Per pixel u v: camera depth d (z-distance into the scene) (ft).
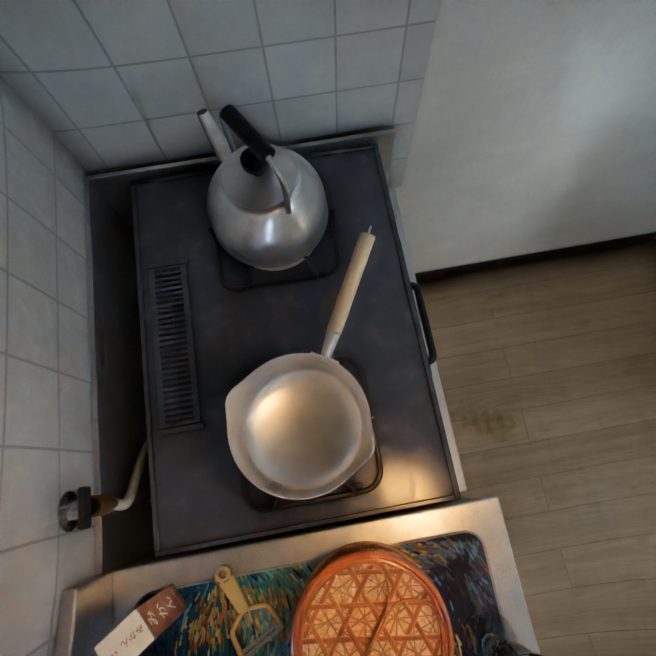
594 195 4.472
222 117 2.044
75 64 2.250
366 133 2.941
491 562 2.312
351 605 1.972
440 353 5.487
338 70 2.530
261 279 2.744
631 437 5.212
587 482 5.084
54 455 2.089
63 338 2.323
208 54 2.302
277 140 2.962
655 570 4.860
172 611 2.099
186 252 2.794
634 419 5.265
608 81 3.027
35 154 2.379
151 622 1.910
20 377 1.951
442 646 1.912
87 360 2.521
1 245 1.986
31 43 2.152
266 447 2.330
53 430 2.112
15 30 2.106
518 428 5.246
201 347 2.633
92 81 2.342
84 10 2.044
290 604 2.261
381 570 1.988
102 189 2.972
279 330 2.657
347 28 2.300
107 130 2.646
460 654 2.201
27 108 2.407
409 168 3.520
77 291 2.543
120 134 2.690
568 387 5.369
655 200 4.826
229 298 2.712
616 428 5.239
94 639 2.104
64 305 2.386
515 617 2.248
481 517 2.369
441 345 5.514
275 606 2.259
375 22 2.296
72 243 2.580
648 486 5.072
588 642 4.690
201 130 2.769
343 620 1.957
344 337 2.643
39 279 2.207
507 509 5.014
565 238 5.353
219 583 2.288
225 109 2.024
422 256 5.112
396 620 1.959
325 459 2.312
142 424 3.024
